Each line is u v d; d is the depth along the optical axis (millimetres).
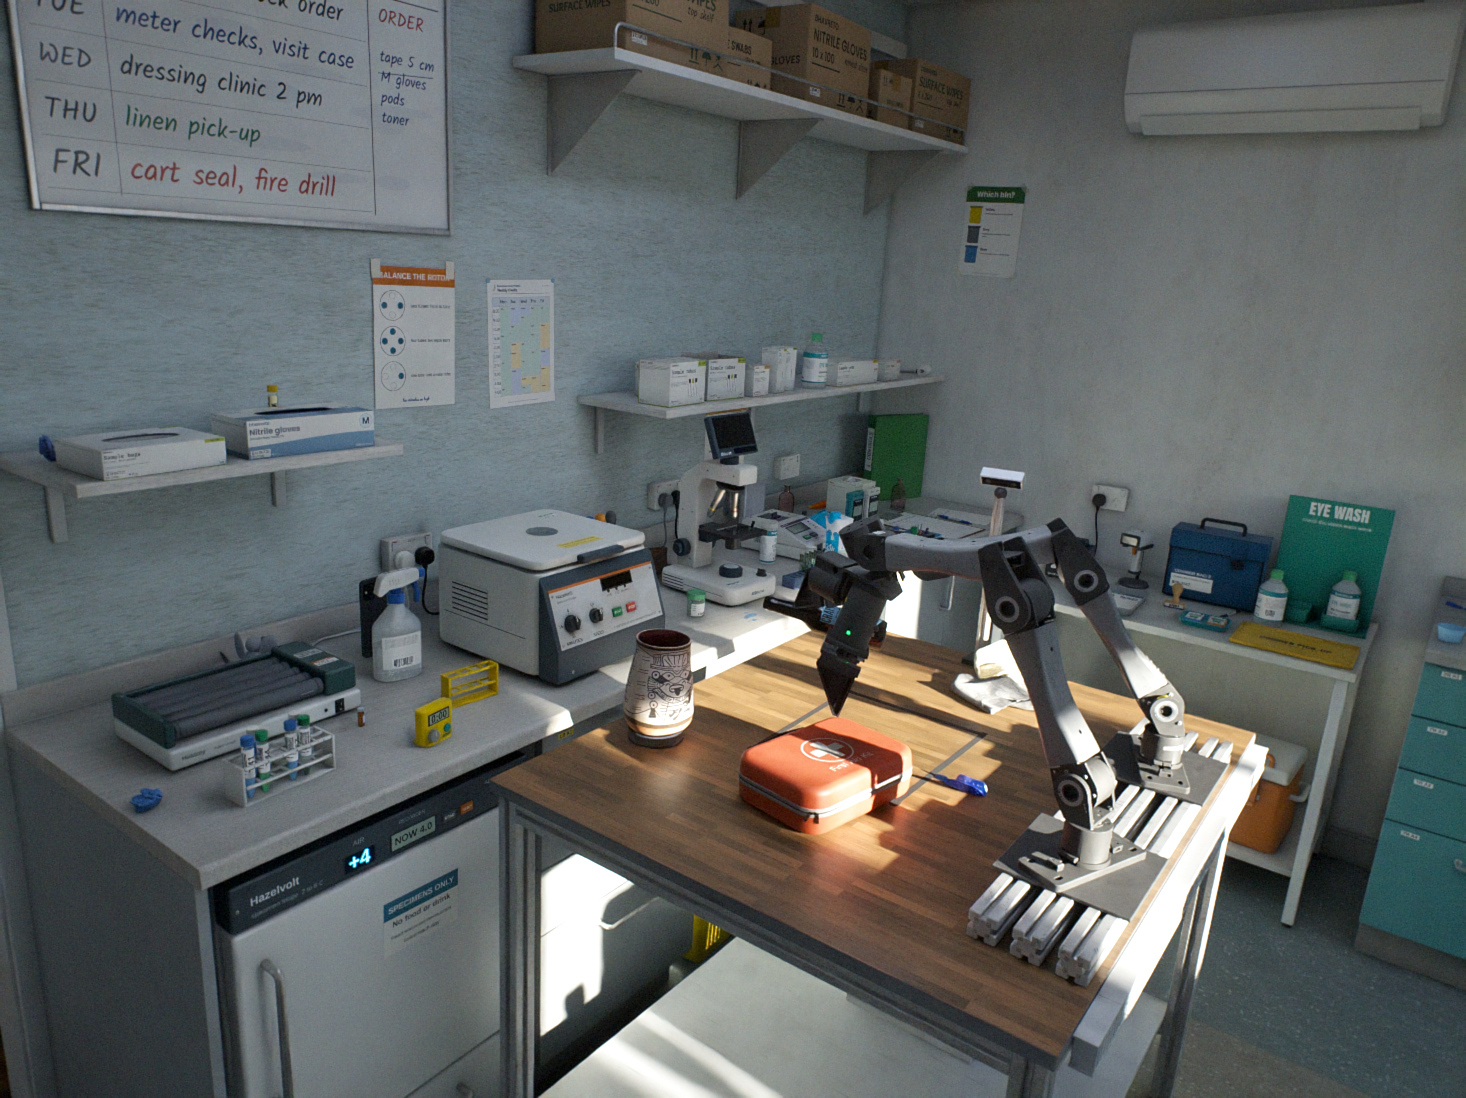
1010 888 1417
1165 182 3226
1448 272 2846
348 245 2084
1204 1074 2355
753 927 1418
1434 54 2616
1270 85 2838
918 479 3865
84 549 1799
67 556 1779
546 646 2002
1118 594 3215
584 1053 2314
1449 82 2688
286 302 2003
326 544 2183
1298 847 2853
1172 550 3222
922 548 1540
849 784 1590
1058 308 3493
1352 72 2723
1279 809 2925
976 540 1719
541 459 2634
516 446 2556
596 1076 1946
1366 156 2908
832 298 3595
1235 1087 2322
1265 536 3157
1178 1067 2231
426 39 2125
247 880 1464
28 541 1726
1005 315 3605
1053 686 1442
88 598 1821
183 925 1449
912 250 3765
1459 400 2885
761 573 2631
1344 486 3089
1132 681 1716
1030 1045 1180
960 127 3485
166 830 1471
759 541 3026
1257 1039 2474
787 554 2982
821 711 2024
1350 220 2958
